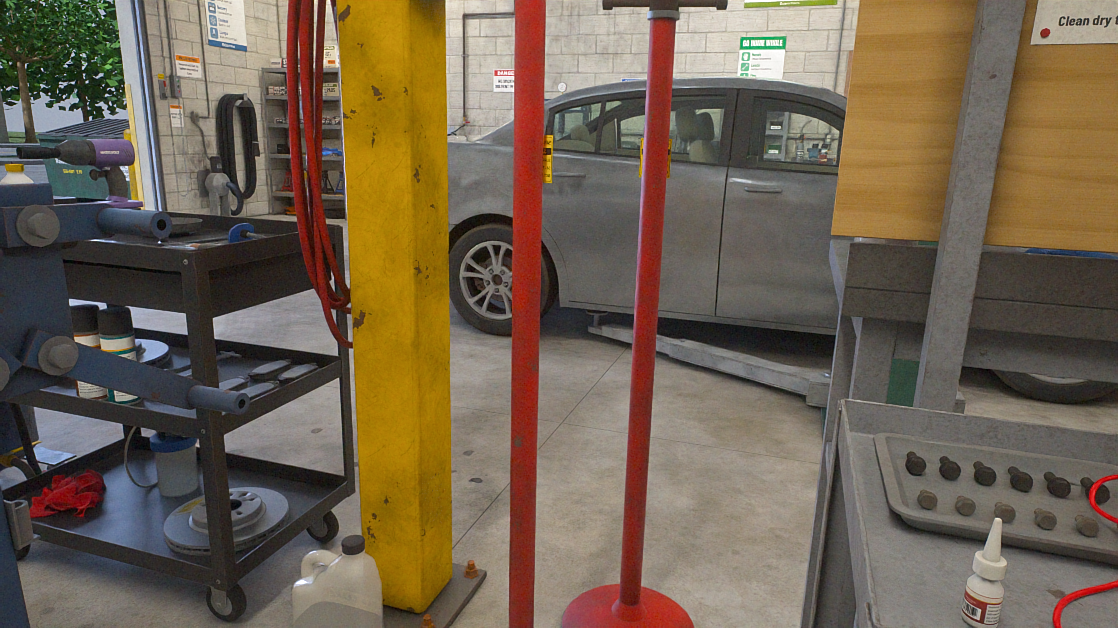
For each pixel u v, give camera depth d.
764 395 3.119
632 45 7.748
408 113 1.333
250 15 8.636
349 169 1.395
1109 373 0.895
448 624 1.587
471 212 3.795
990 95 0.792
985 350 0.934
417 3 1.312
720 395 3.104
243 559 1.541
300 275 1.668
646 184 1.352
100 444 2.466
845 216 0.904
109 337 1.530
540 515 2.078
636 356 1.437
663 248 3.502
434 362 1.522
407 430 1.491
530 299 1.170
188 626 1.580
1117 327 0.856
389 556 1.584
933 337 0.866
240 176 8.742
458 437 2.599
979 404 3.084
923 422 0.791
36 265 0.717
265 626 1.586
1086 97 0.797
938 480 0.702
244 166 8.788
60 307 0.744
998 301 0.890
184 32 7.764
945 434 0.786
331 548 1.887
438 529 1.625
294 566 1.805
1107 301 0.853
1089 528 0.605
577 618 1.604
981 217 0.821
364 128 1.365
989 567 0.480
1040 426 0.754
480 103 8.458
